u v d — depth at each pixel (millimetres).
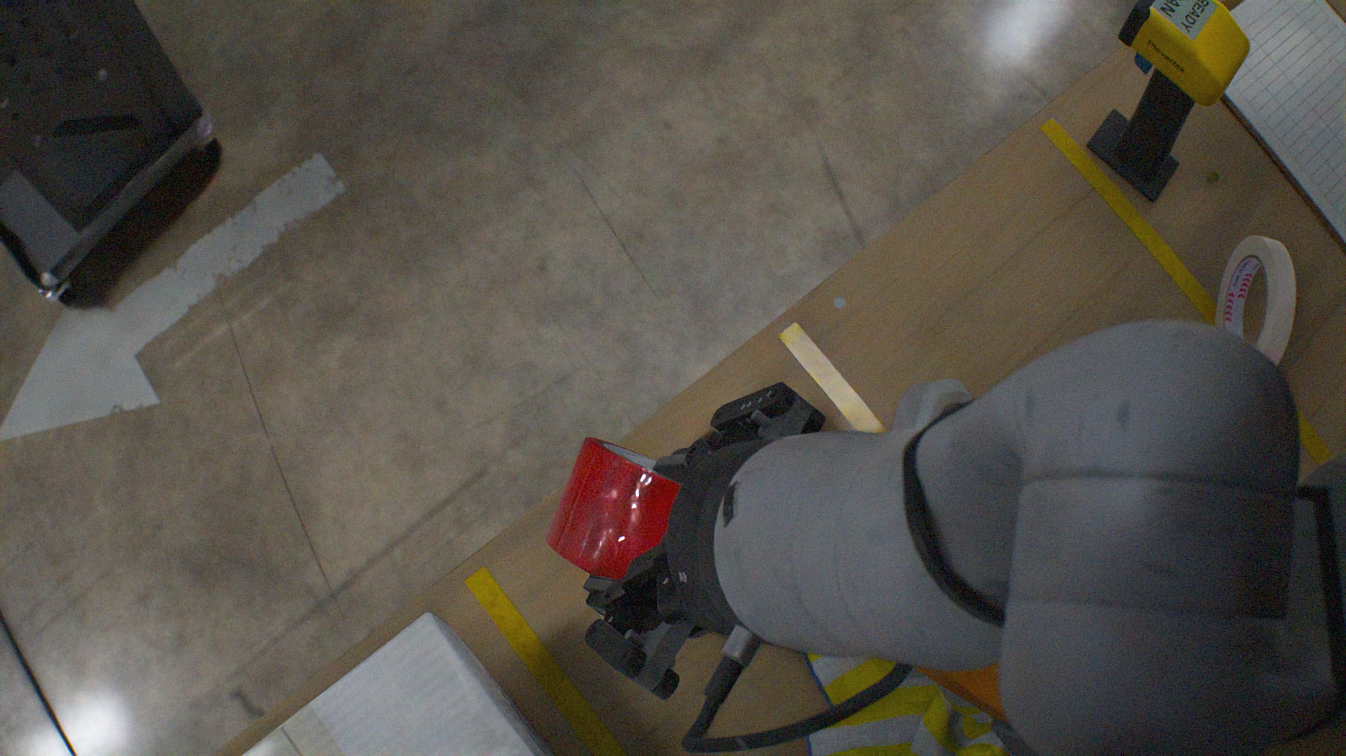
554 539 570
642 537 540
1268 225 890
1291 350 855
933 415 407
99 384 1743
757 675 784
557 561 808
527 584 804
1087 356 242
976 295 868
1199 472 218
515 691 781
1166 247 881
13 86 1357
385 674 662
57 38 1370
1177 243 883
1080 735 223
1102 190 896
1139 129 852
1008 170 901
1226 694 211
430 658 665
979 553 298
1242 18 951
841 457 345
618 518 545
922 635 300
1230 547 215
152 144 1700
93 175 1724
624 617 497
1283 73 933
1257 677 213
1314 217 893
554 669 785
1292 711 215
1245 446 218
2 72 1322
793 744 769
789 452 375
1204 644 212
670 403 843
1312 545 261
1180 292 870
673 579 428
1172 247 882
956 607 298
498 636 793
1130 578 219
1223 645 212
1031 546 244
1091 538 227
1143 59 799
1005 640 250
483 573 805
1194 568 215
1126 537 222
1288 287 750
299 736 650
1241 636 213
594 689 781
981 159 904
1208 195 897
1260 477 218
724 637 792
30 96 1399
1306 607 252
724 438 521
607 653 464
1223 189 899
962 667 307
